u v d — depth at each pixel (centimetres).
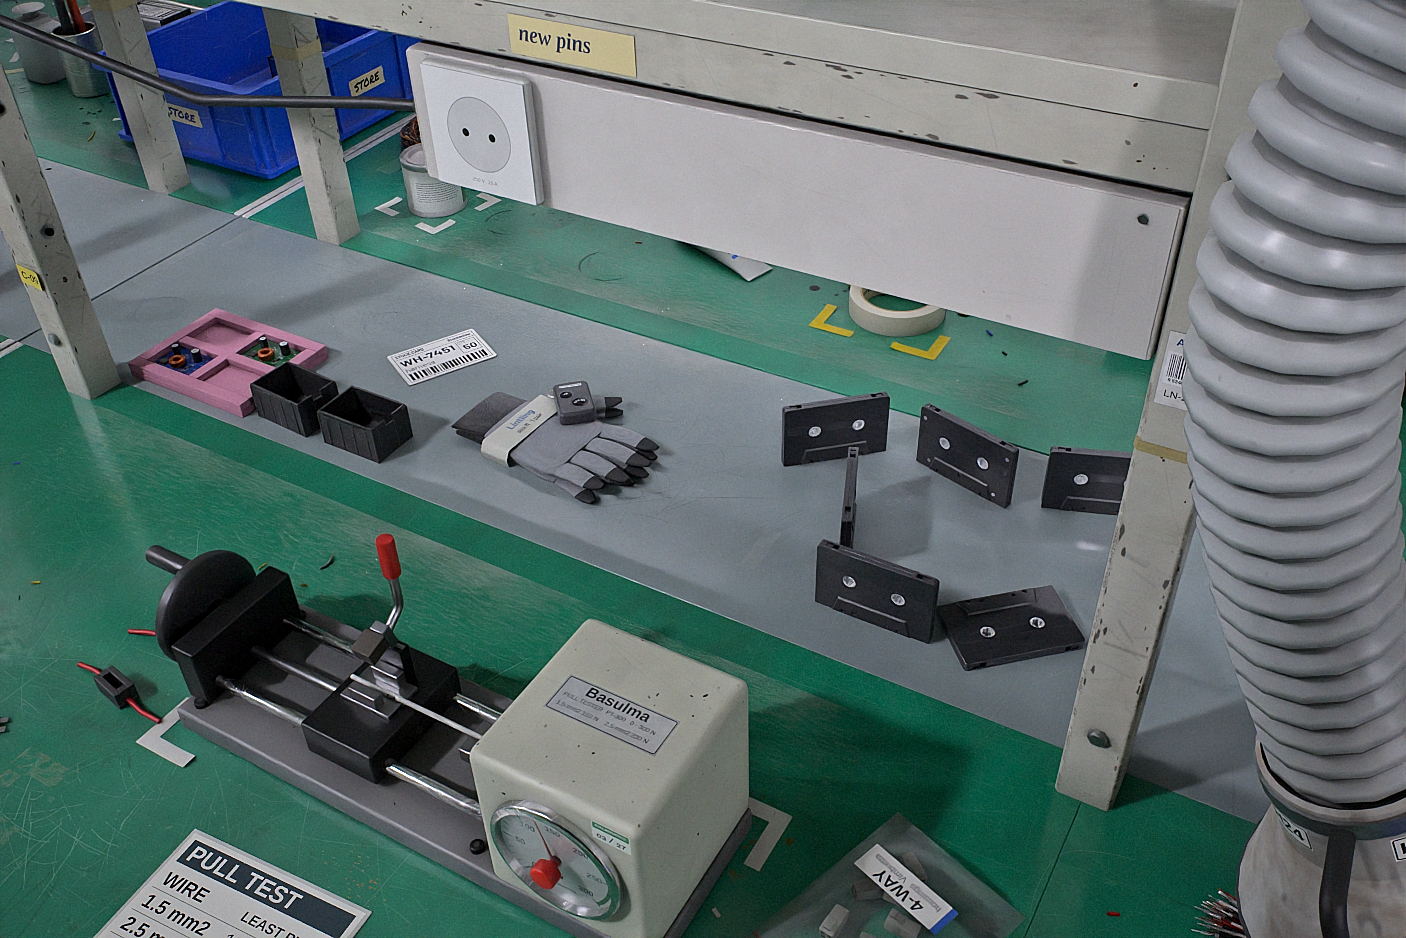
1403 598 58.0
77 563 111.4
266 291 147.6
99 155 178.2
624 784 72.8
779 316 139.9
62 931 83.3
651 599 105.9
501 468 120.4
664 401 128.2
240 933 82.6
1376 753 60.9
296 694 95.9
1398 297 46.6
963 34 64.3
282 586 98.3
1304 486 51.0
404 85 186.2
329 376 133.4
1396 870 64.4
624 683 78.8
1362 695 59.0
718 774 78.6
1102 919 81.8
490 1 76.7
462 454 122.3
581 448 119.9
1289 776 64.4
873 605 101.8
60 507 117.6
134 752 94.8
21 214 118.2
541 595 106.6
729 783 81.0
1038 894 83.4
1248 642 59.6
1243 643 59.8
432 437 124.5
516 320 141.0
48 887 85.9
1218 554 56.8
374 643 87.7
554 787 72.8
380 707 89.5
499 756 74.6
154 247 156.8
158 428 126.8
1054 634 100.4
